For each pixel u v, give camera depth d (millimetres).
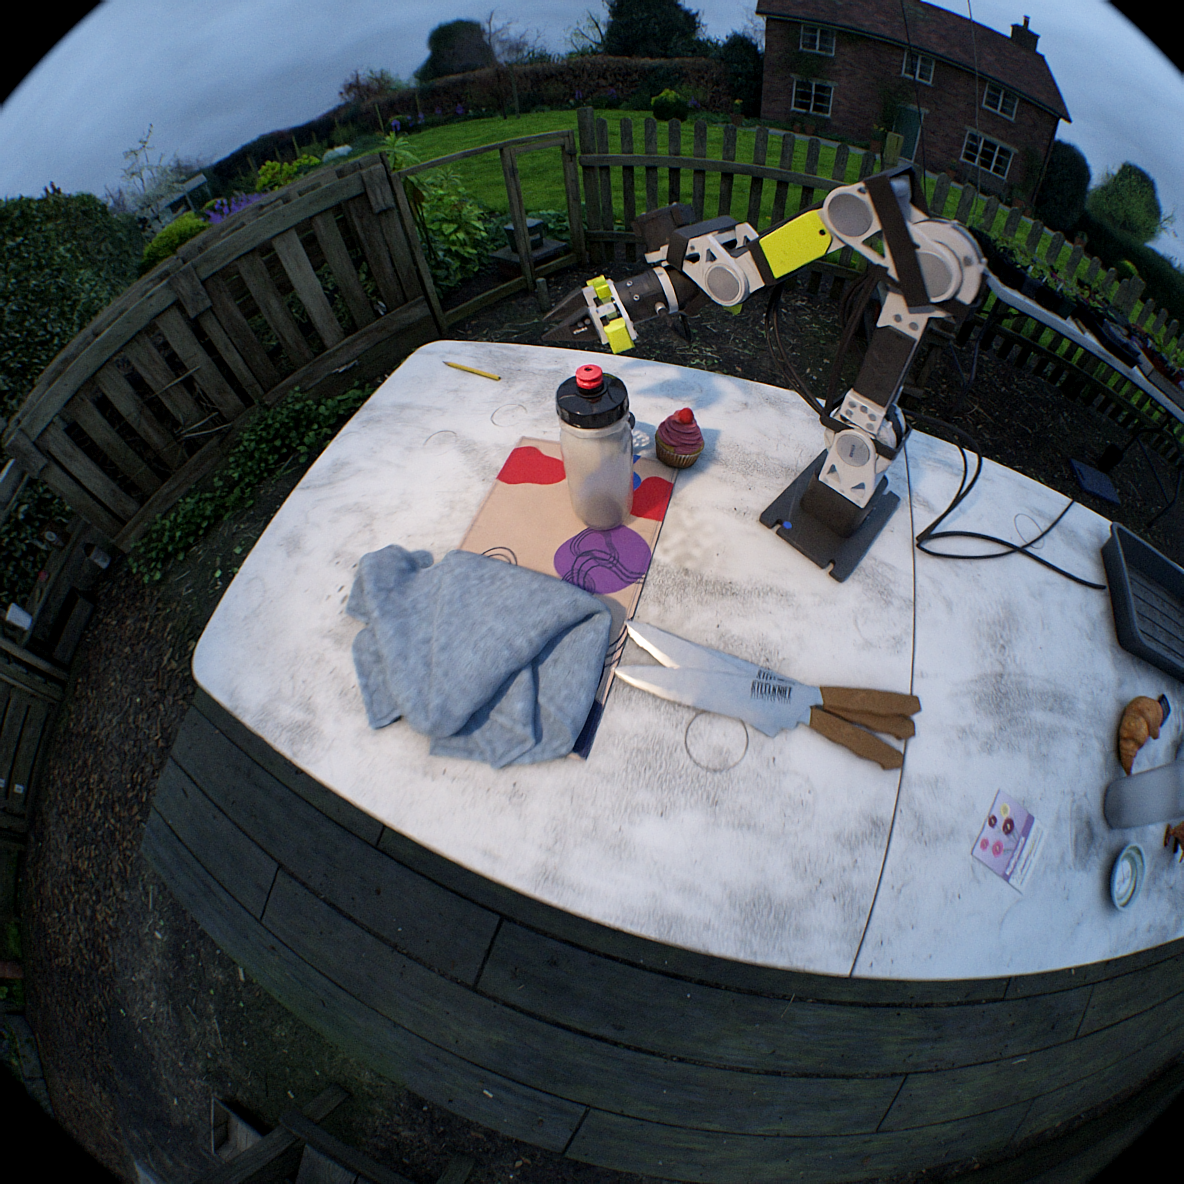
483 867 355
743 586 478
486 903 918
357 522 560
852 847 338
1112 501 1372
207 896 861
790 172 1571
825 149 6693
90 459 1024
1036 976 582
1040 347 1671
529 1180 459
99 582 1541
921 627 438
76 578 1591
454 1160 467
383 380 1971
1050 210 6667
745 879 337
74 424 919
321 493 596
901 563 479
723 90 8514
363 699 439
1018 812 319
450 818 378
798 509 511
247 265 1148
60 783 977
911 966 267
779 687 407
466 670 384
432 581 462
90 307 2179
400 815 379
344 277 1519
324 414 1818
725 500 536
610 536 515
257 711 434
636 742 406
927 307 249
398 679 385
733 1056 676
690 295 421
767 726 400
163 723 1159
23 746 891
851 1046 636
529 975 823
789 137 1415
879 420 352
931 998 658
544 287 2033
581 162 1834
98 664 1287
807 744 392
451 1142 525
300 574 526
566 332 425
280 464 1744
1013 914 265
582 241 2295
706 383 651
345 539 547
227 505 1660
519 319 2152
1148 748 303
